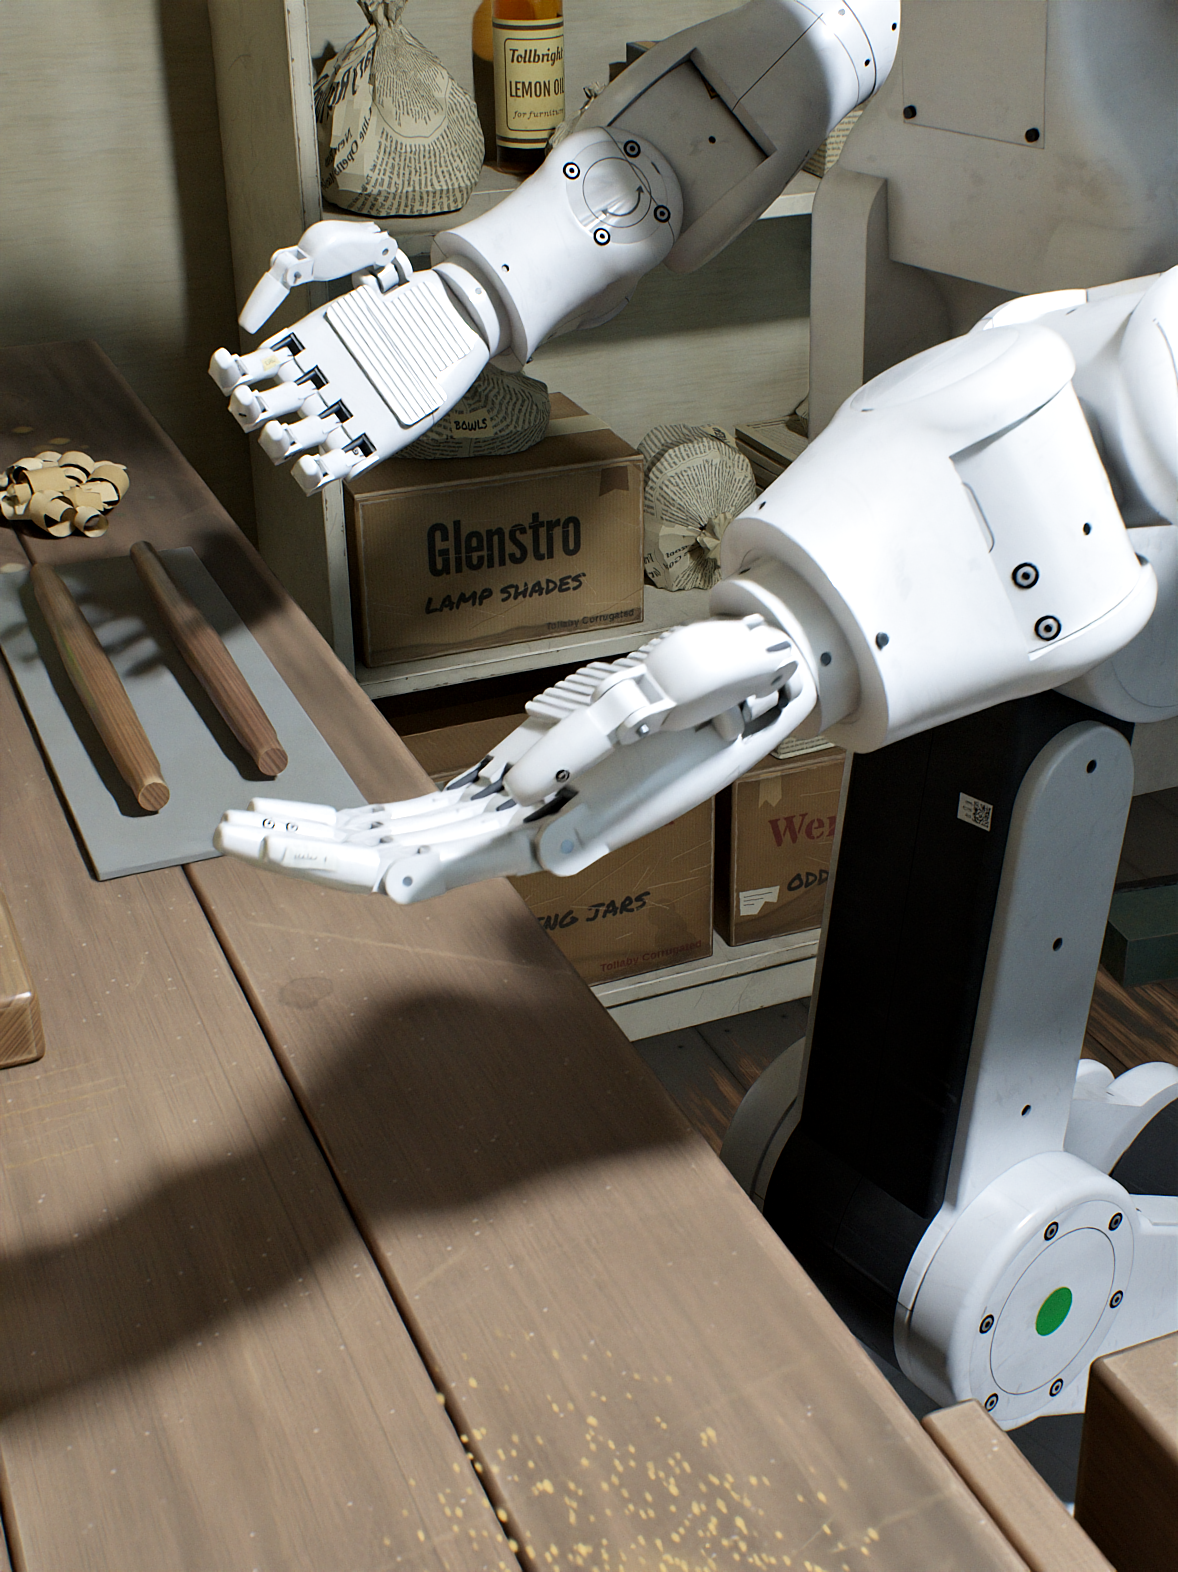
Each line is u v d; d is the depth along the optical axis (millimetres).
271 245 1941
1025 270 949
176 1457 635
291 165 1823
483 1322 685
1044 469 614
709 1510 615
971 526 609
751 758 588
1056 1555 601
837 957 1160
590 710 526
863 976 1146
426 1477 627
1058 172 912
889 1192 1159
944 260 987
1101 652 630
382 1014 844
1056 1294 1155
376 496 1992
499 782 607
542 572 2092
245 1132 776
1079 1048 1148
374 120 1889
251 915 913
